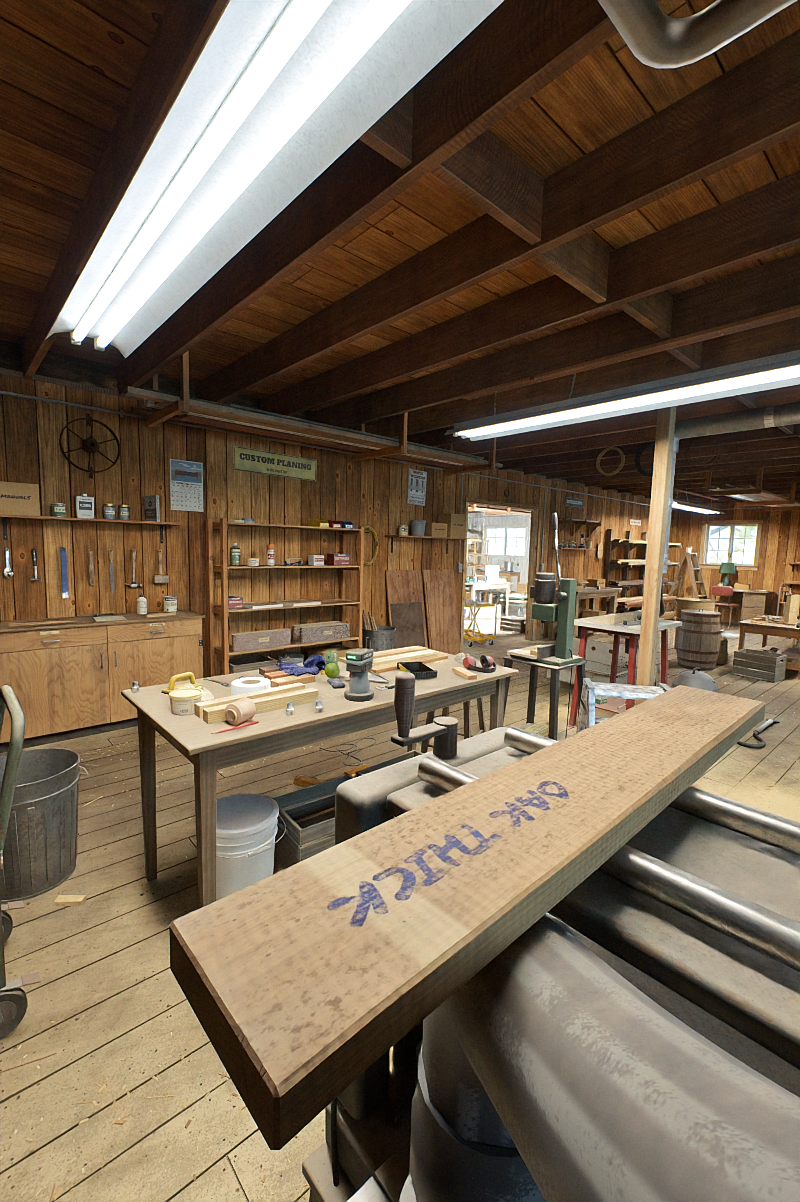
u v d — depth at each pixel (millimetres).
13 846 2031
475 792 437
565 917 403
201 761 1641
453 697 2466
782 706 5049
